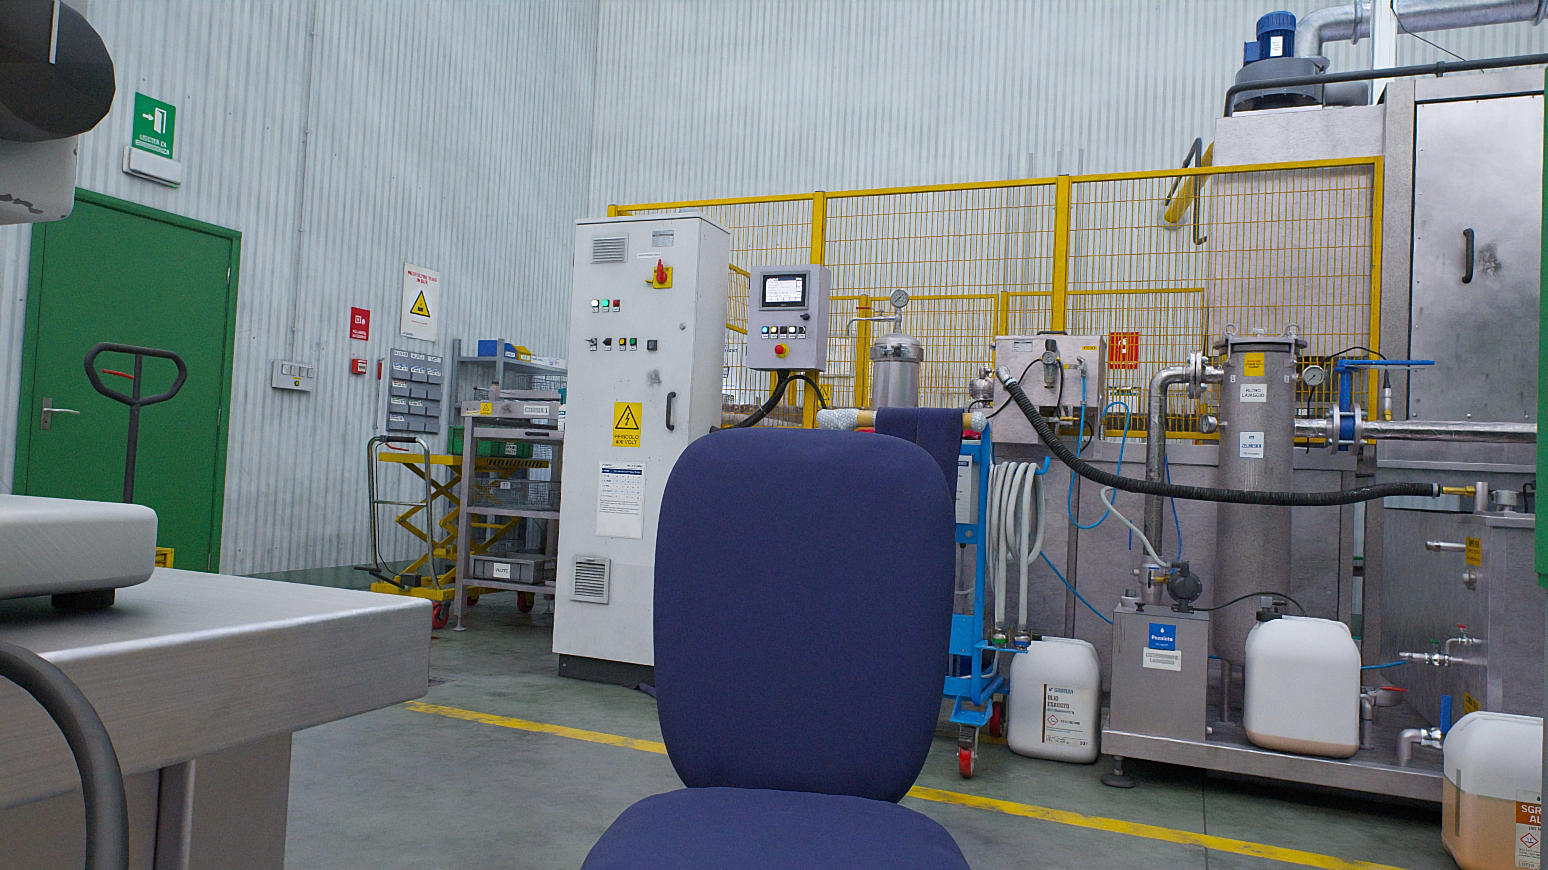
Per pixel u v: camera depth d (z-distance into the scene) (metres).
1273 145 3.580
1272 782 3.025
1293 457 3.443
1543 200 1.943
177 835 0.302
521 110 7.985
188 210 5.377
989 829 2.605
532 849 2.325
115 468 5.056
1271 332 3.552
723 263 4.244
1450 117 3.342
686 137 8.562
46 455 4.749
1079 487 3.731
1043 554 3.687
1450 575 3.162
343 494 6.433
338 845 2.293
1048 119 7.407
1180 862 2.439
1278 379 3.184
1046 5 7.448
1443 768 2.818
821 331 4.041
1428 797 2.736
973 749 3.097
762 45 8.329
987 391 3.678
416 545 7.047
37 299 4.677
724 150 8.416
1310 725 2.861
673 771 2.970
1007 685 3.567
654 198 8.643
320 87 6.165
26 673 0.219
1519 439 2.995
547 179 8.333
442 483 7.280
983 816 2.704
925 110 7.762
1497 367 3.258
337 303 6.331
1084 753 3.229
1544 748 1.888
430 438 7.154
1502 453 3.241
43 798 0.236
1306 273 3.519
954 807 2.767
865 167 7.929
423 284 7.027
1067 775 3.123
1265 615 3.000
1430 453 3.317
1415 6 4.290
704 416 4.123
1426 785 2.739
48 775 0.236
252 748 0.323
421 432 7.051
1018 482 3.067
